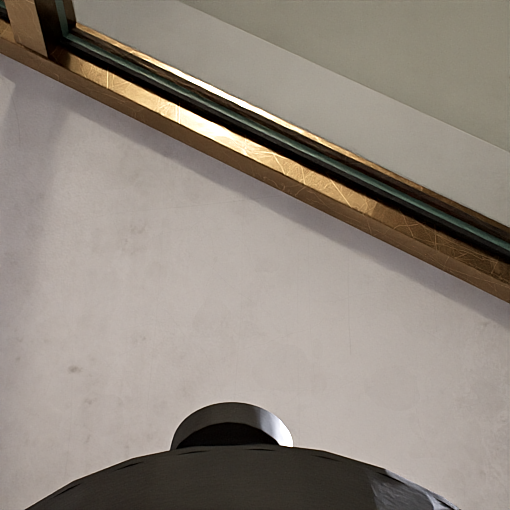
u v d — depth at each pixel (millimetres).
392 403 1170
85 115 1332
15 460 1153
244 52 1365
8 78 1357
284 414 1168
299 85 1343
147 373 1191
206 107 1287
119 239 1260
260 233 1259
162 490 89
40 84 1352
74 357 1200
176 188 1286
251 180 1288
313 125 1318
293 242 1253
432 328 1205
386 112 1323
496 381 1177
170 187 1287
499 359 1188
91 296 1231
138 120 1324
